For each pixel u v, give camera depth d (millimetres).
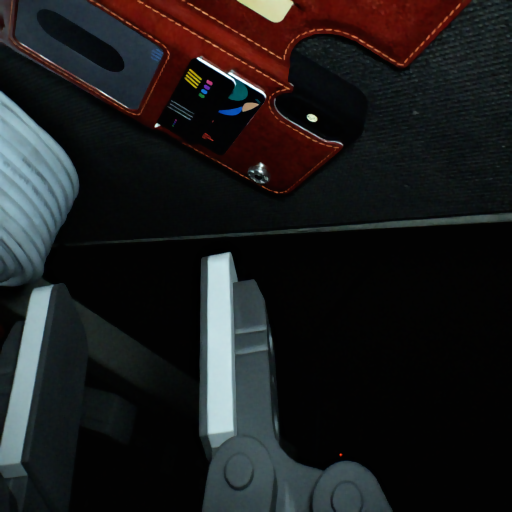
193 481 1134
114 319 4269
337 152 267
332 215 335
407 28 207
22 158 341
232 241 2626
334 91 247
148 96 274
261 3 218
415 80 236
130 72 267
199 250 2823
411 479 4970
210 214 385
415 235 2090
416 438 4001
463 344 2636
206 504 118
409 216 309
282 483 122
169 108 278
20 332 157
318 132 262
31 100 351
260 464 120
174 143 334
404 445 4236
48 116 359
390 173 288
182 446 1176
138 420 1168
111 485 12737
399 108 252
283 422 1975
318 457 1829
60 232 504
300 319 3062
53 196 365
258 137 277
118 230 458
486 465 3933
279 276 2742
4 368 151
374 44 219
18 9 262
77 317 167
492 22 204
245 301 149
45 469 138
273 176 298
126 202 415
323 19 215
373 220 324
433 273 2250
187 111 275
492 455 3724
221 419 128
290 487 121
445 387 3107
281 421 1982
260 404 133
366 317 2765
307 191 325
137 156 360
